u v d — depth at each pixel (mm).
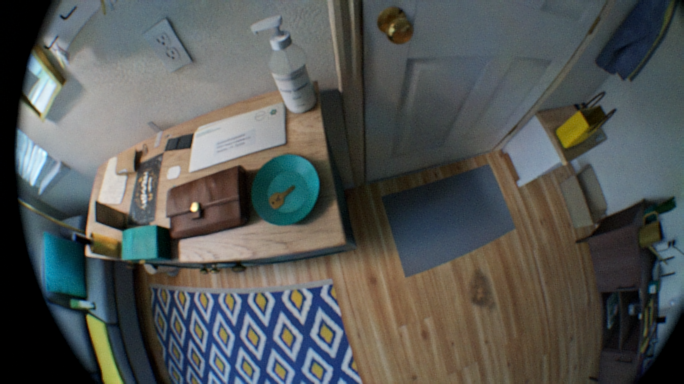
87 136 241
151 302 711
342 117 608
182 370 514
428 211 1097
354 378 676
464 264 961
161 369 449
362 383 664
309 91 365
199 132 380
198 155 353
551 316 731
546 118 856
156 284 788
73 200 368
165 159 355
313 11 308
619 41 338
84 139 238
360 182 1116
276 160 333
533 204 1093
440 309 857
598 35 399
